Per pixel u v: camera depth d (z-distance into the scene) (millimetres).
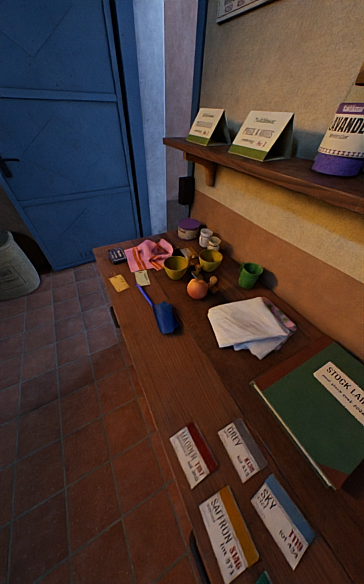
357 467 371
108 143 1490
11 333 1439
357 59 360
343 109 306
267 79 507
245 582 278
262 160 442
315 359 500
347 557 296
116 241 2098
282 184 374
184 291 709
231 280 761
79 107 1282
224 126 593
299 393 439
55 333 1449
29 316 1557
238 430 404
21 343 1382
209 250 798
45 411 1085
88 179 1580
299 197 534
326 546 303
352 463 354
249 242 758
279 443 394
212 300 680
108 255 835
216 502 331
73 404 1112
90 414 1079
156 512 827
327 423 399
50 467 919
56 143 1337
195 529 311
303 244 568
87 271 1989
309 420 401
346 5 350
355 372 478
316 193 327
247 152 474
